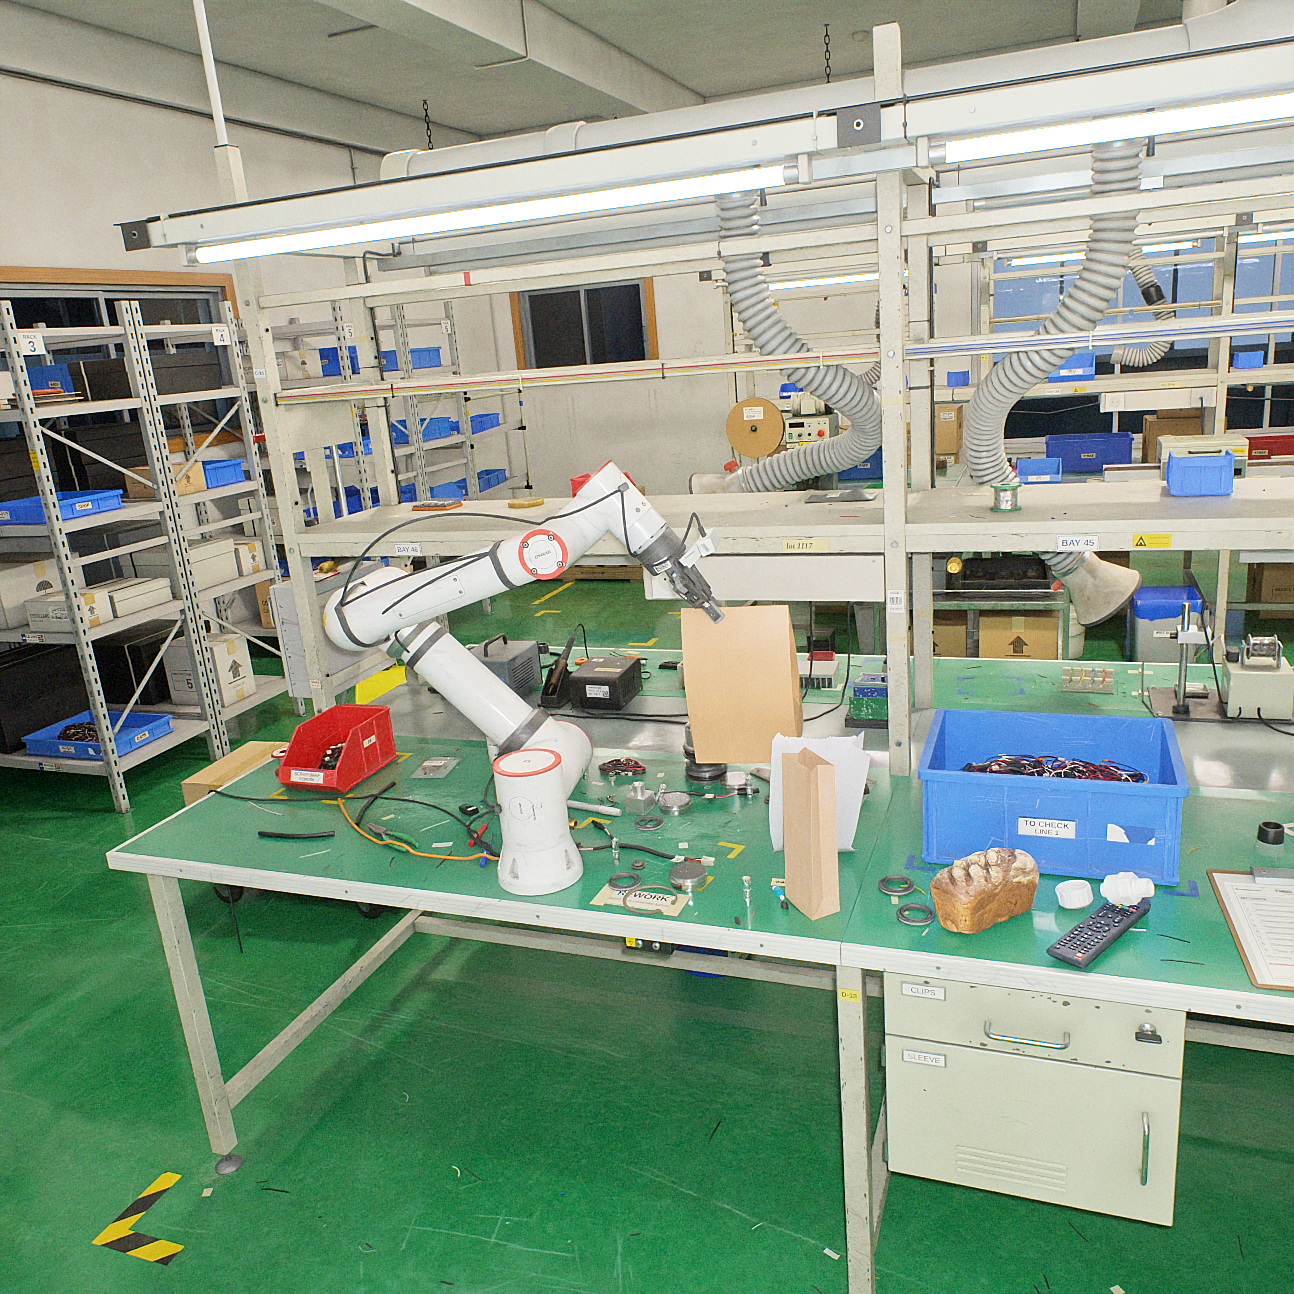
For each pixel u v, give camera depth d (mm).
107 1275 2086
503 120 8479
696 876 1750
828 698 2594
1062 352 2001
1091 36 6146
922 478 2332
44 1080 2691
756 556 2100
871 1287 1796
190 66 6020
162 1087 2626
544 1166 2267
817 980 2565
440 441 6478
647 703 2672
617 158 1696
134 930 3389
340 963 3102
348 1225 2157
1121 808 1636
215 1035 2815
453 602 1701
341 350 5624
